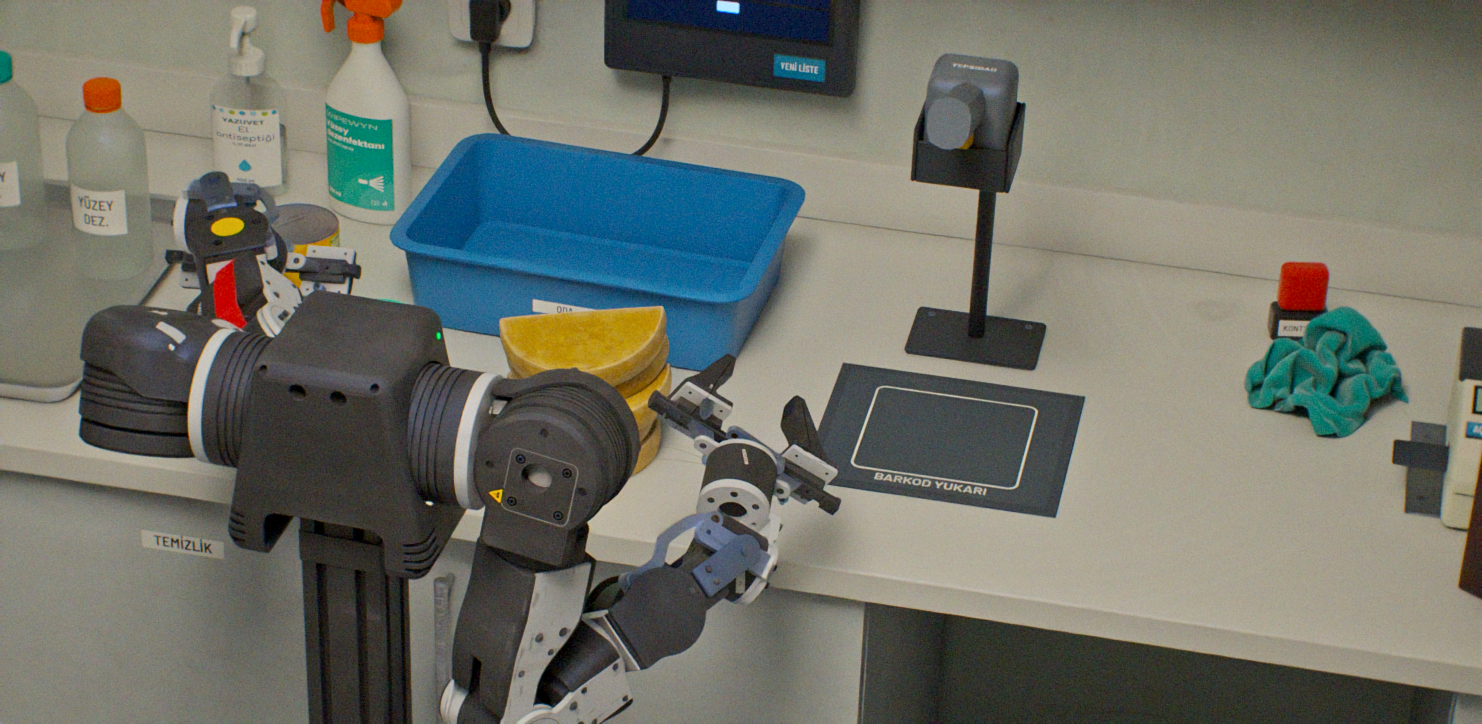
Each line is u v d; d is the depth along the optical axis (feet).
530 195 10.276
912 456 9.281
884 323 9.922
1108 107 10.106
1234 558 8.908
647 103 10.451
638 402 8.996
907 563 8.840
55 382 9.344
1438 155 9.947
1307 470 9.295
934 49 10.134
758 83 10.091
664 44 10.091
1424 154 9.955
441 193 9.969
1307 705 11.075
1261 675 11.054
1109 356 9.797
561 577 7.650
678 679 9.200
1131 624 8.691
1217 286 10.177
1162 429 9.457
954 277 10.175
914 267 10.221
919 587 8.780
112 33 10.754
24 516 9.417
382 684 7.972
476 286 9.681
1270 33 9.864
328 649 8.001
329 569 7.833
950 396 9.562
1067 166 10.240
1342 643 8.588
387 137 10.174
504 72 10.508
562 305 9.632
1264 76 9.940
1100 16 9.957
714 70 10.099
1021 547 8.922
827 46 9.973
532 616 7.642
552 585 7.641
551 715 7.802
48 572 9.504
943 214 10.351
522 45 10.346
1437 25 9.735
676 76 10.150
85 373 7.768
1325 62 9.873
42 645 9.651
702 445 8.369
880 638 9.357
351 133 10.197
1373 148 9.982
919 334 9.822
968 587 8.756
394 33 10.523
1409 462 9.118
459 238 10.159
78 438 9.243
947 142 8.378
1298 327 9.865
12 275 9.997
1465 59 9.770
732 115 10.406
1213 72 9.969
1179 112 10.062
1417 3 9.713
